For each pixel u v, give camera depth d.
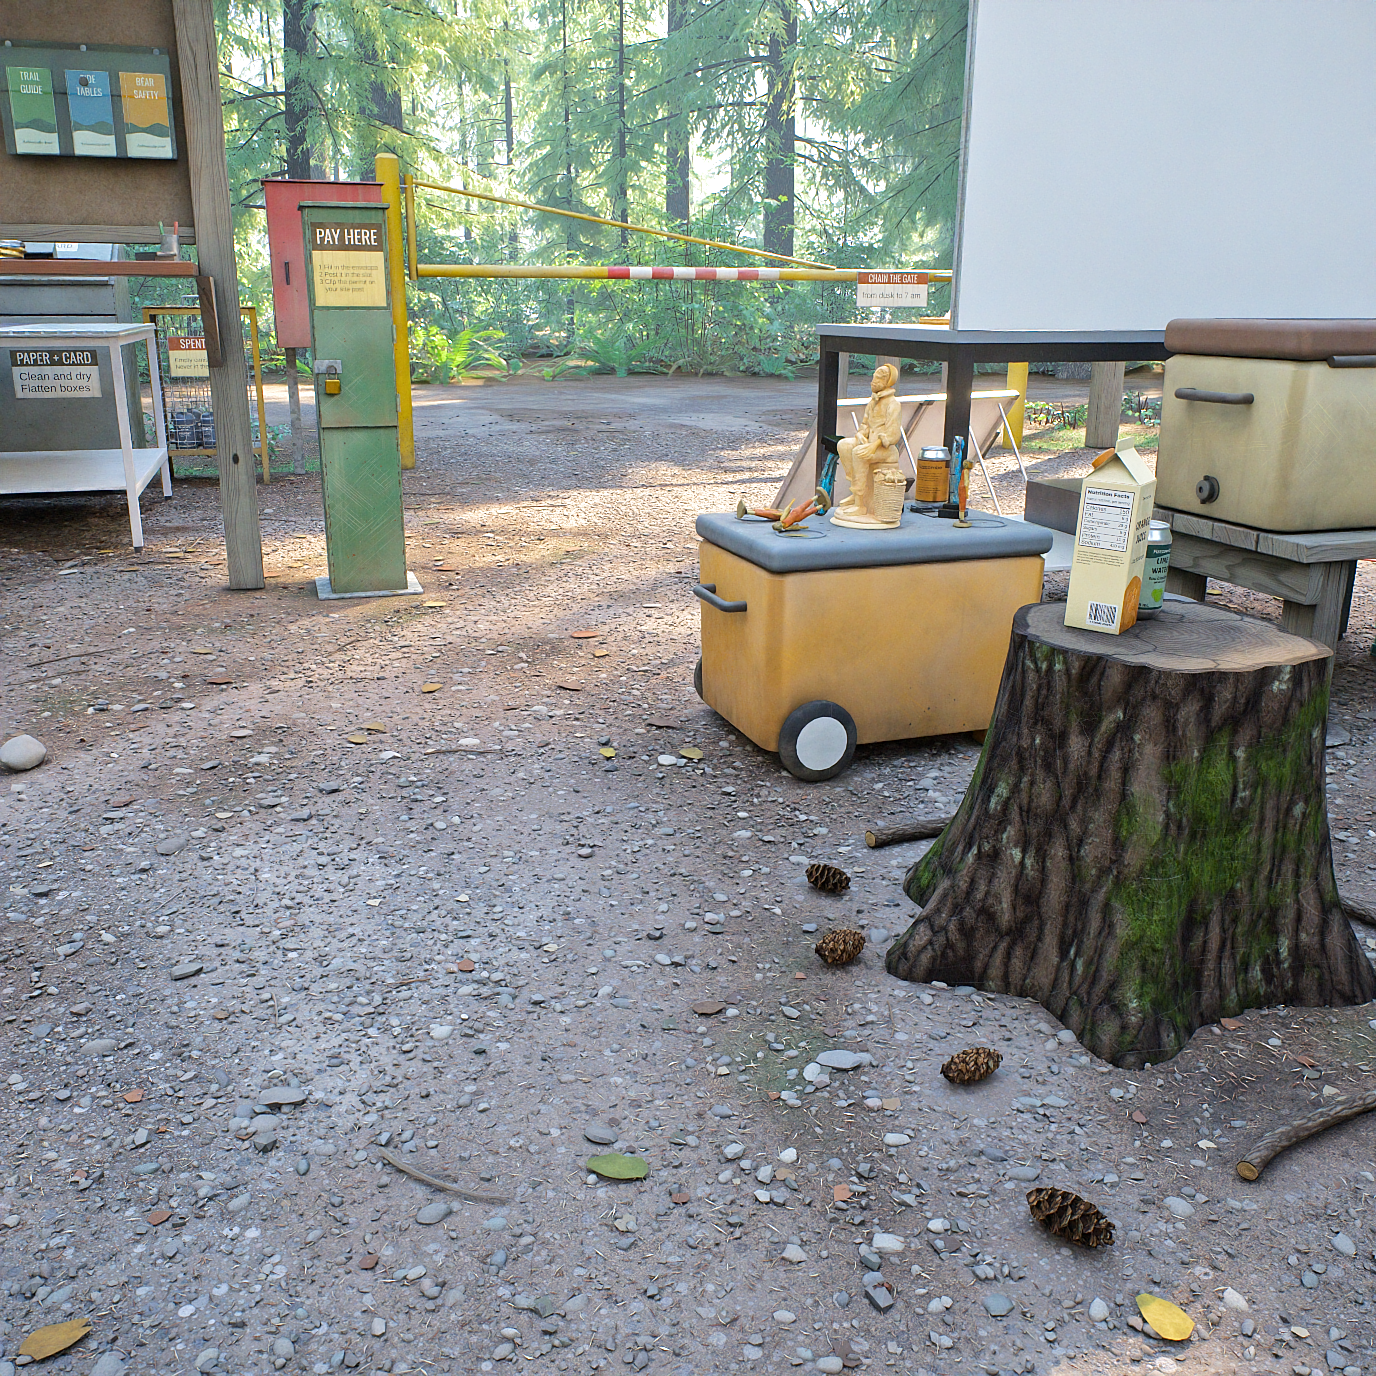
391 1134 1.340
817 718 2.287
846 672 2.330
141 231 3.535
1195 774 1.480
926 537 2.316
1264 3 2.779
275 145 14.382
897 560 2.299
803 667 2.297
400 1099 1.406
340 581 3.770
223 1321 1.099
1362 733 2.613
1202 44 2.766
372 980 1.647
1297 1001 1.598
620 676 2.998
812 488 5.070
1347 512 2.538
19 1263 1.164
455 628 3.417
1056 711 1.537
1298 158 2.904
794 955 1.722
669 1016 1.573
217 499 5.617
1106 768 1.505
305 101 14.283
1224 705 1.463
